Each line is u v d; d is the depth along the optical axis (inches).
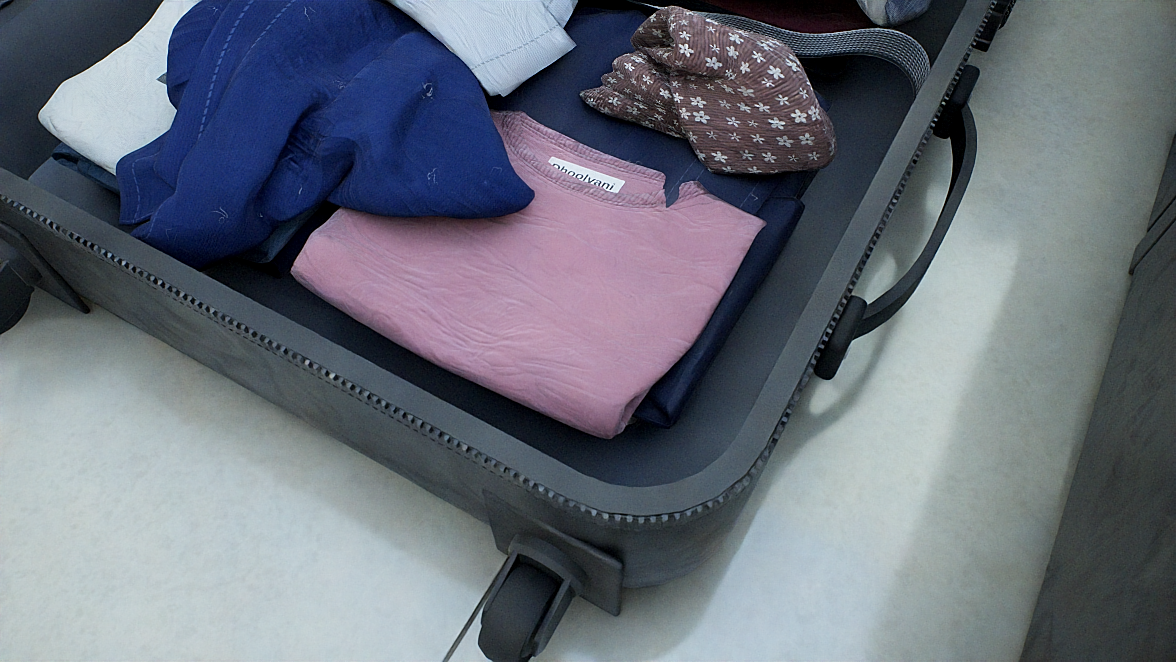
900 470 17.74
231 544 16.99
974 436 18.14
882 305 16.70
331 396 14.79
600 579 14.42
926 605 16.29
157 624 16.19
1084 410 18.45
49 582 16.62
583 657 15.83
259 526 17.19
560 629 16.10
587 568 14.33
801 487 17.56
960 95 19.41
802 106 16.32
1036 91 23.62
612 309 15.75
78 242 15.35
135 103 18.84
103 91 18.78
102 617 16.26
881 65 22.48
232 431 18.30
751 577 16.59
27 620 16.24
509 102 18.95
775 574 16.62
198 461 17.94
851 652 15.85
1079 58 24.31
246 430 18.31
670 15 16.85
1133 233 20.99
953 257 20.63
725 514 13.71
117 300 17.44
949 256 20.65
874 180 15.96
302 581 16.60
